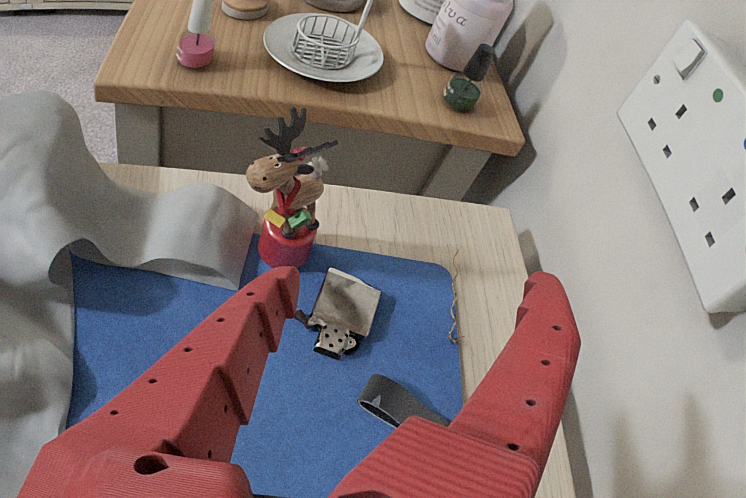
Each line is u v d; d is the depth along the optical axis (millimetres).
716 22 259
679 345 288
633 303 333
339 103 397
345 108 398
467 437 61
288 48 413
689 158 248
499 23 427
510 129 445
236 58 394
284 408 286
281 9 452
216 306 307
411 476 54
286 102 385
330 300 321
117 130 404
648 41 324
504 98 471
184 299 303
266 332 112
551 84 445
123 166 344
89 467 59
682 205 253
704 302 233
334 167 487
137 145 422
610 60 366
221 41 402
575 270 400
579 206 401
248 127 434
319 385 300
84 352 264
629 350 331
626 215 348
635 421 314
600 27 376
